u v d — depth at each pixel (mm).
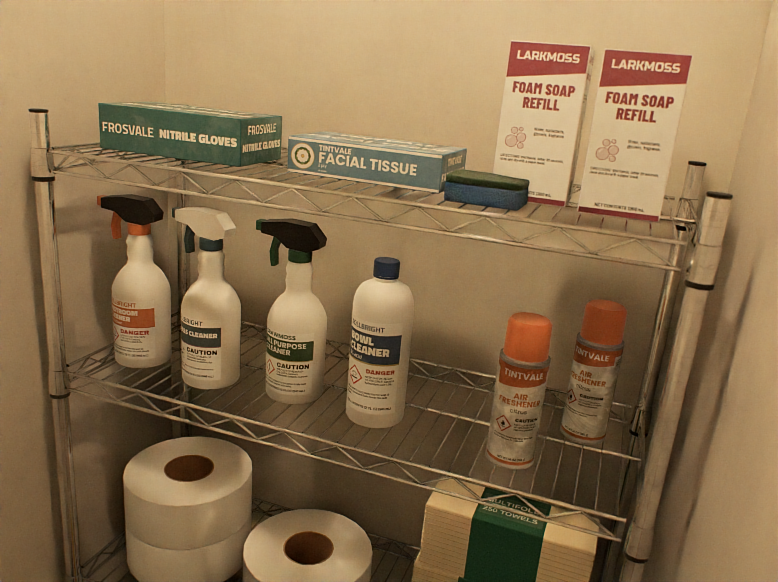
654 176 805
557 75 817
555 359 1188
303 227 989
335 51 1174
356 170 923
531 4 1049
